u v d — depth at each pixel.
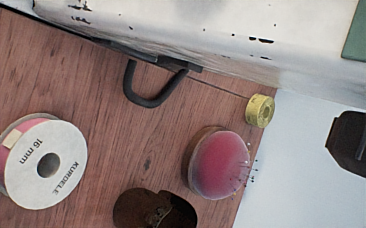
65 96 0.321
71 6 0.253
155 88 0.388
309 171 0.527
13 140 0.286
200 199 0.489
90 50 0.326
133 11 0.223
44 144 0.296
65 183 0.318
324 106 0.528
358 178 0.494
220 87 0.461
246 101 0.505
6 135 0.293
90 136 0.348
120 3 0.229
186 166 0.438
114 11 0.231
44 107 0.310
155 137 0.406
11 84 0.287
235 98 0.487
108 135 0.362
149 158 0.407
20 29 0.282
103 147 0.361
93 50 0.328
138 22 0.221
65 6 0.256
